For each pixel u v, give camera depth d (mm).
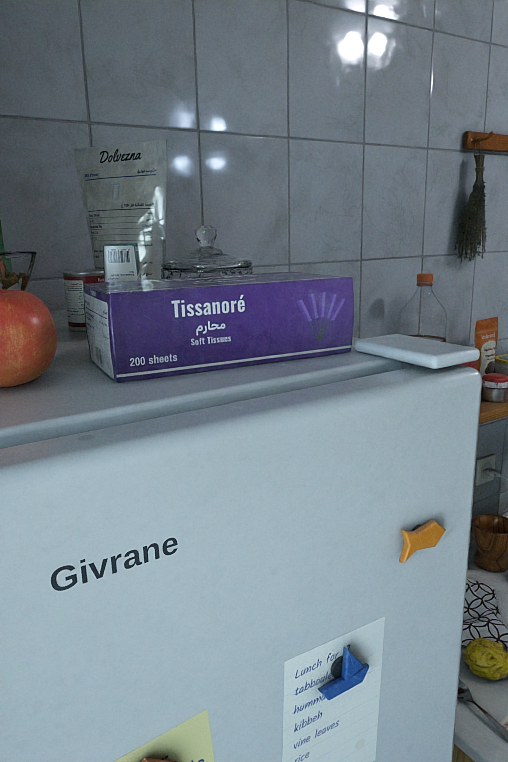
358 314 1357
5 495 303
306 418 404
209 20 1028
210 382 458
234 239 1143
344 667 467
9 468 310
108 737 368
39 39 893
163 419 382
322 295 527
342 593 460
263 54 1096
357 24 1195
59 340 657
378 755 531
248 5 1061
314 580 440
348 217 1283
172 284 508
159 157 804
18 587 317
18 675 327
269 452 391
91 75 943
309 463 413
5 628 318
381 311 1394
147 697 378
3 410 397
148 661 373
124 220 830
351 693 491
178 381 463
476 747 1093
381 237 1346
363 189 1290
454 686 577
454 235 1476
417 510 489
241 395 447
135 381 466
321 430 413
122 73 968
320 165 1216
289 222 1205
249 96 1098
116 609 353
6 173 906
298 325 522
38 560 320
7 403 413
